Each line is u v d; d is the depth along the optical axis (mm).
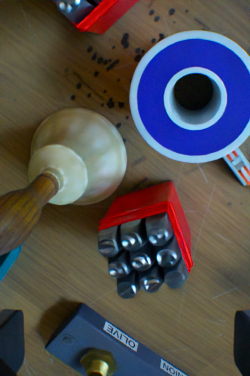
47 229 329
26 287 356
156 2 253
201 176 290
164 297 333
